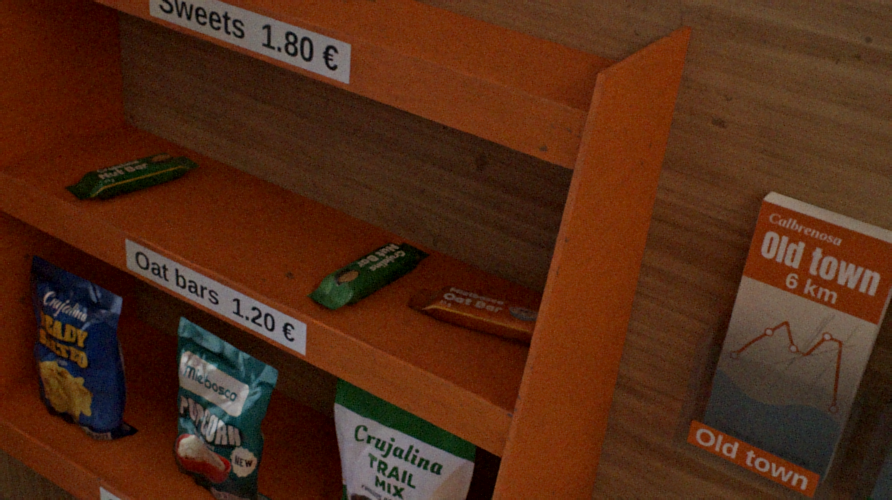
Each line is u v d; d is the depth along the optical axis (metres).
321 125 1.014
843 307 0.781
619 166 0.759
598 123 0.698
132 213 1.003
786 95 0.764
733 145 0.800
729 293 0.849
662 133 0.811
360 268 0.918
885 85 0.725
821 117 0.756
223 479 1.032
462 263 0.982
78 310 1.057
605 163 0.734
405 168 0.979
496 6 0.863
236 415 0.986
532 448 0.818
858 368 0.793
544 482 0.873
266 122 1.052
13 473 1.243
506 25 0.865
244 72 1.042
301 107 1.019
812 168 0.774
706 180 0.822
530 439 0.807
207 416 1.010
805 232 0.774
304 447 1.128
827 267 0.776
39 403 1.148
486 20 0.873
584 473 0.962
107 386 1.079
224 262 0.945
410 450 0.916
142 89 1.132
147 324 1.286
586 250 0.764
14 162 1.064
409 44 0.812
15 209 1.030
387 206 1.009
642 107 0.755
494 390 0.826
